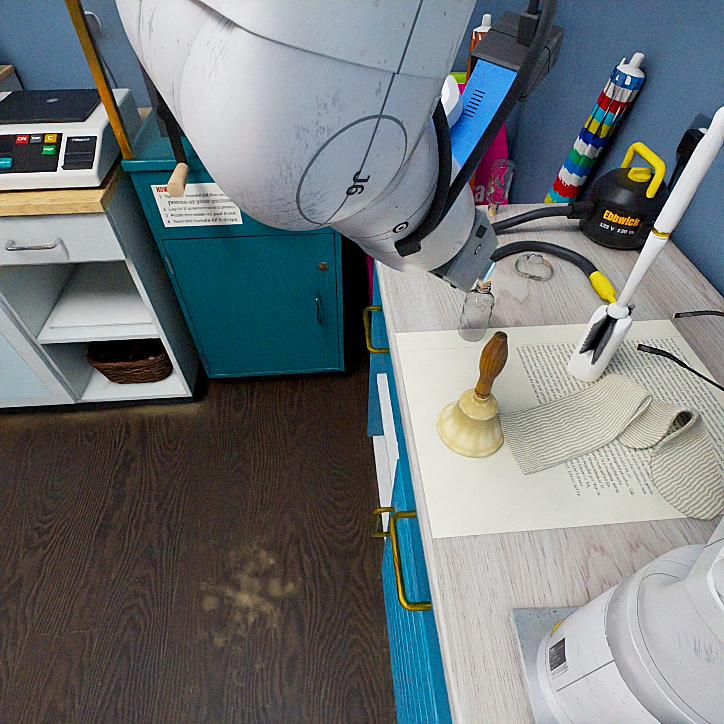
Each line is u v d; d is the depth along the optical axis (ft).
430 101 0.422
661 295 2.365
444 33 0.366
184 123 0.411
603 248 2.638
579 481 1.661
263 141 0.357
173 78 0.390
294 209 0.423
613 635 0.877
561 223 2.809
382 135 0.397
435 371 2.003
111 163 3.488
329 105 0.348
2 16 3.811
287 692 3.625
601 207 2.514
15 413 5.372
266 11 0.296
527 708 1.220
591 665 0.954
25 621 3.932
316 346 5.145
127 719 3.497
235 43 0.322
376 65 0.341
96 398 5.094
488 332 2.167
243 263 4.219
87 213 3.362
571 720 1.104
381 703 3.584
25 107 3.536
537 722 1.172
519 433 1.777
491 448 1.719
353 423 5.329
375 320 3.553
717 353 2.095
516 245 2.562
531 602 1.394
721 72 2.350
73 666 3.720
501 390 1.936
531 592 1.413
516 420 1.813
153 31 0.390
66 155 3.264
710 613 0.593
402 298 2.327
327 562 4.293
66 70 4.147
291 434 5.222
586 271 2.432
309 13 0.300
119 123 3.230
